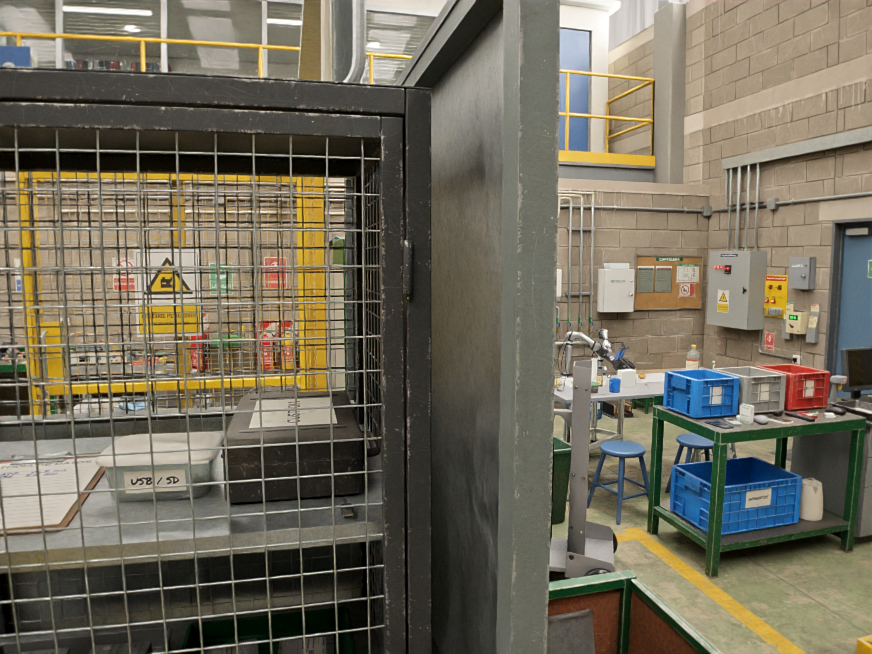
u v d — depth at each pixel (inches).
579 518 118.22
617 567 127.86
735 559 130.22
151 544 27.31
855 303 202.70
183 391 116.78
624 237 260.67
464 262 30.37
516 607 21.36
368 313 44.66
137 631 41.82
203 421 46.34
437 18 29.08
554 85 19.75
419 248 27.18
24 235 104.91
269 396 41.69
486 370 27.40
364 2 44.61
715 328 268.12
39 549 26.14
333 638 43.32
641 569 126.82
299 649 41.96
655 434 141.03
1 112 22.53
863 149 193.32
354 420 35.48
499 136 24.96
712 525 121.62
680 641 56.98
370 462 38.72
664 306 268.40
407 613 29.09
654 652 61.25
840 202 202.62
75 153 40.90
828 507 141.70
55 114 23.03
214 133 24.81
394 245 26.89
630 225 260.78
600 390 169.96
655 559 131.09
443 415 35.30
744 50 243.89
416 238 27.10
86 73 23.15
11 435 43.00
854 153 196.53
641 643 63.64
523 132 19.65
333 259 153.85
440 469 36.34
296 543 27.59
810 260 213.07
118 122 23.63
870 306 197.05
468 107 29.04
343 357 132.21
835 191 204.64
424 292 27.44
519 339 20.34
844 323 207.25
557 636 64.33
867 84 190.18
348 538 28.18
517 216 19.98
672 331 271.43
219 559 47.68
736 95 249.98
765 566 126.73
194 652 41.72
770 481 127.62
